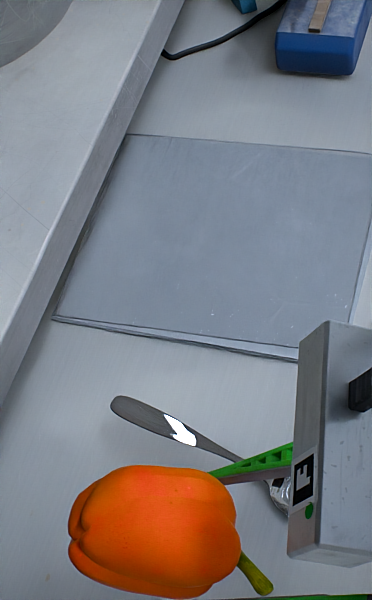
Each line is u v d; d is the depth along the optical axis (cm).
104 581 47.8
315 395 34.0
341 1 97.7
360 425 33.3
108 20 47.3
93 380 84.2
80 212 42.8
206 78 102.4
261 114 98.3
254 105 99.2
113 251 90.7
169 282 87.7
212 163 94.7
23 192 41.9
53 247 40.8
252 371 82.2
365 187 90.2
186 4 109.4
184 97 101.4
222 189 92.7
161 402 82.0
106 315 86.8
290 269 86.4
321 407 33.3
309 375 35.0
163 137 97.6
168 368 83.7
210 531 47.2
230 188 92.6
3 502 79.2
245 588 72.2
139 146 97.5
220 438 79.3
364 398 32.4
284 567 72.6
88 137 43.1
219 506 48.7
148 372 83.8
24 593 74.7
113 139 44.9
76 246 92.7
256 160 94.1
